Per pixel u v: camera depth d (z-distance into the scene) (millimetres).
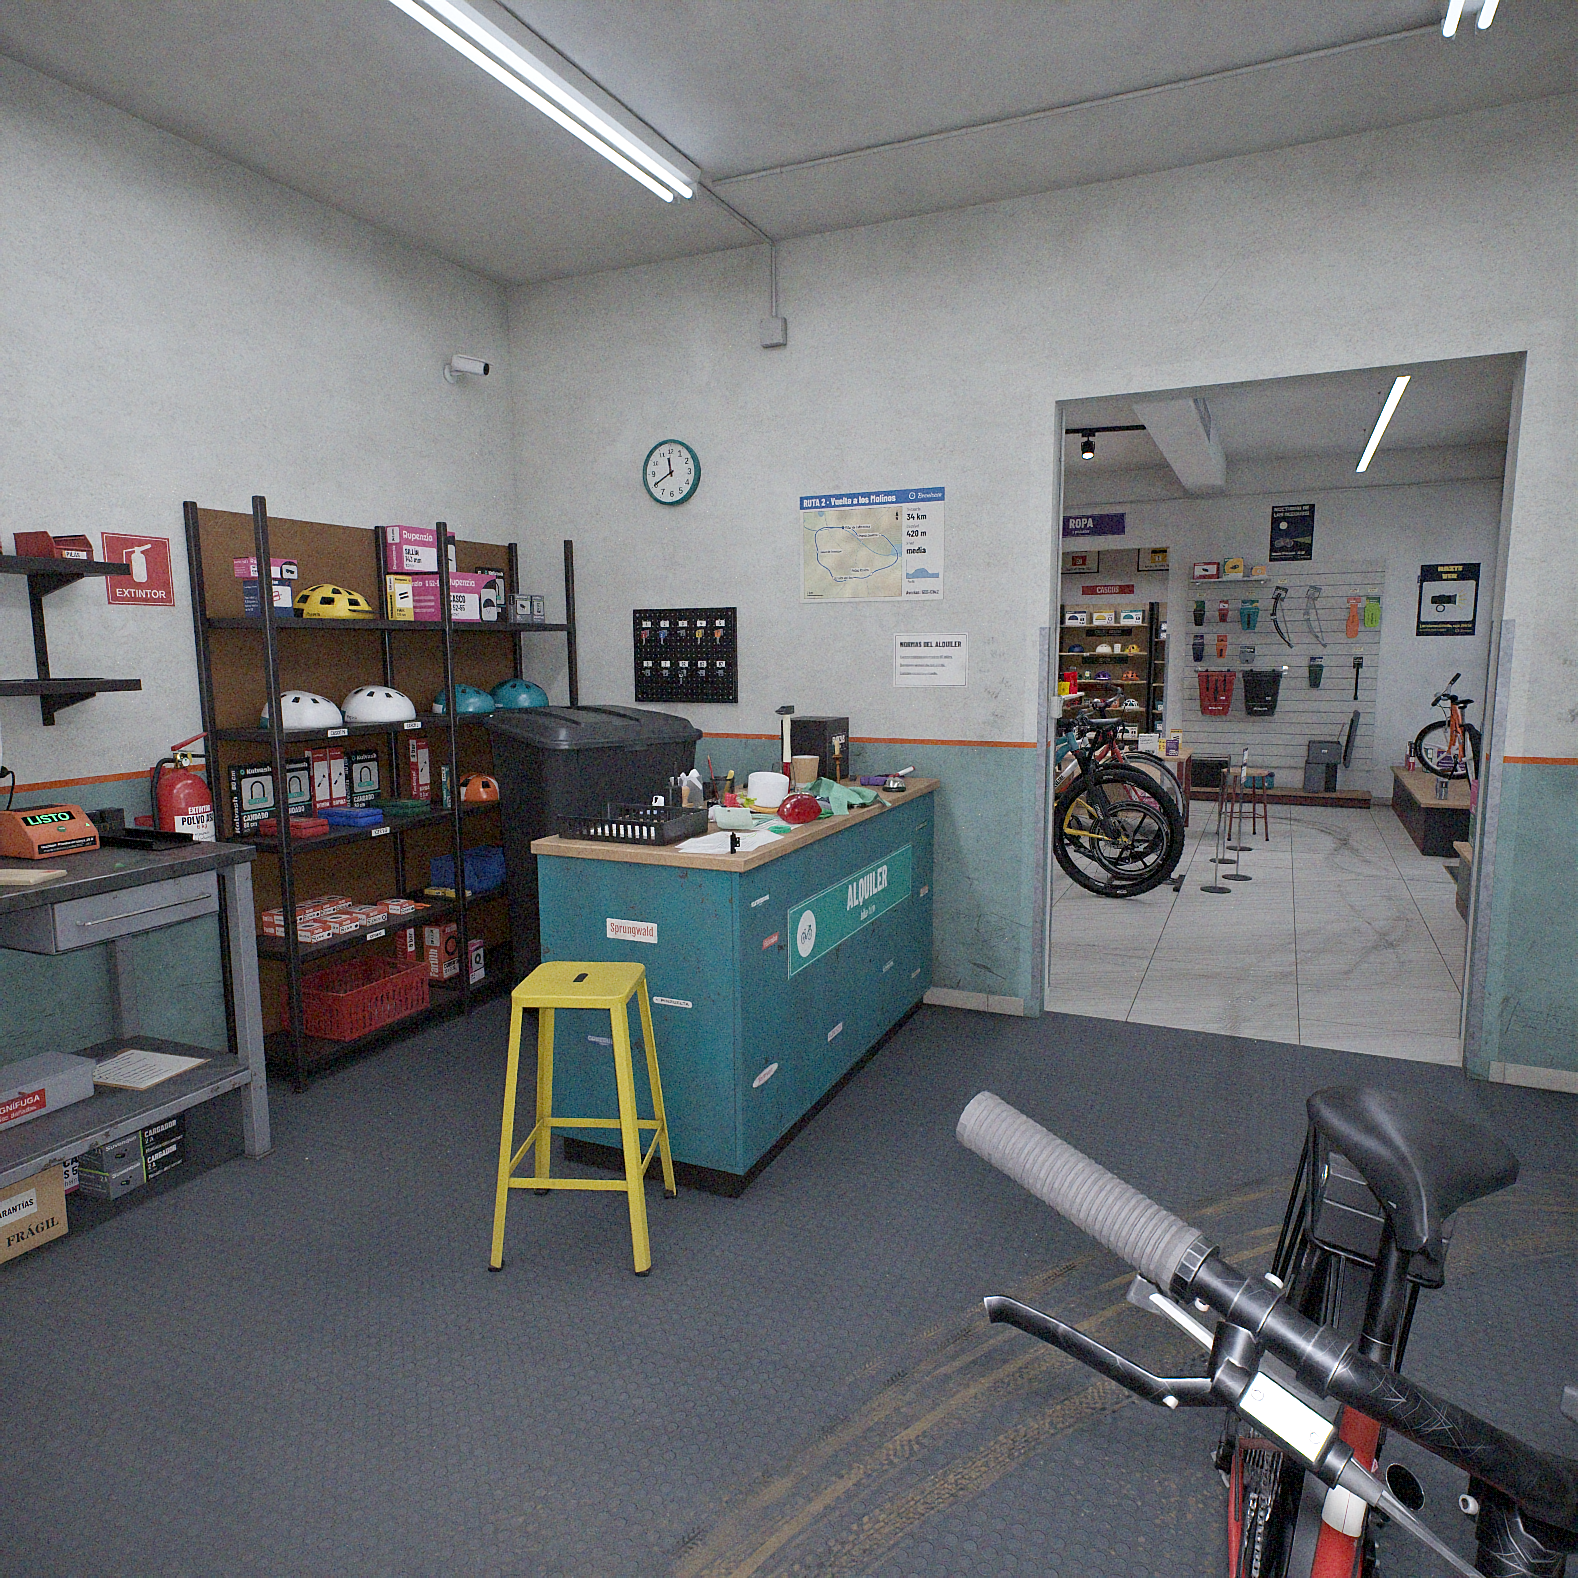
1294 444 8776
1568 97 3187
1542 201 3239
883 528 4186
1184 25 2794
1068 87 3089
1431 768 8412
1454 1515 1826
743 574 4461
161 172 3321
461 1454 1966
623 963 2724
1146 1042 3923
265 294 3662
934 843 4266
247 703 3661
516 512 4884
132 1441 2016
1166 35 2838
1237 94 3147
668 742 3920
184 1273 2542
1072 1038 3965
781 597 4404
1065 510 10244
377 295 4100
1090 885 6146
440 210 3917
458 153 3469
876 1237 2654
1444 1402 474
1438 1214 994
